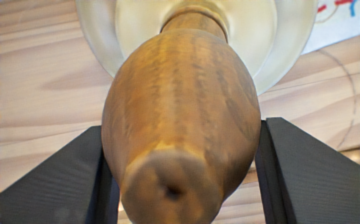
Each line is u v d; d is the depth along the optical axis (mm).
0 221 98
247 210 301
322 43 274
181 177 83
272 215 107
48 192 105
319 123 291
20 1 249
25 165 274
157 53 104
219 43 113
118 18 183
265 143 122
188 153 83
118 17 183
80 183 107
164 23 161
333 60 281
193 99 92
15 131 268
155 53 104
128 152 87
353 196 101
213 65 101
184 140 85
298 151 115
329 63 281
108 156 97
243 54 182
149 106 92
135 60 106
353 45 280
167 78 96
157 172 83
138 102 94
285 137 120
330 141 295
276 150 116
